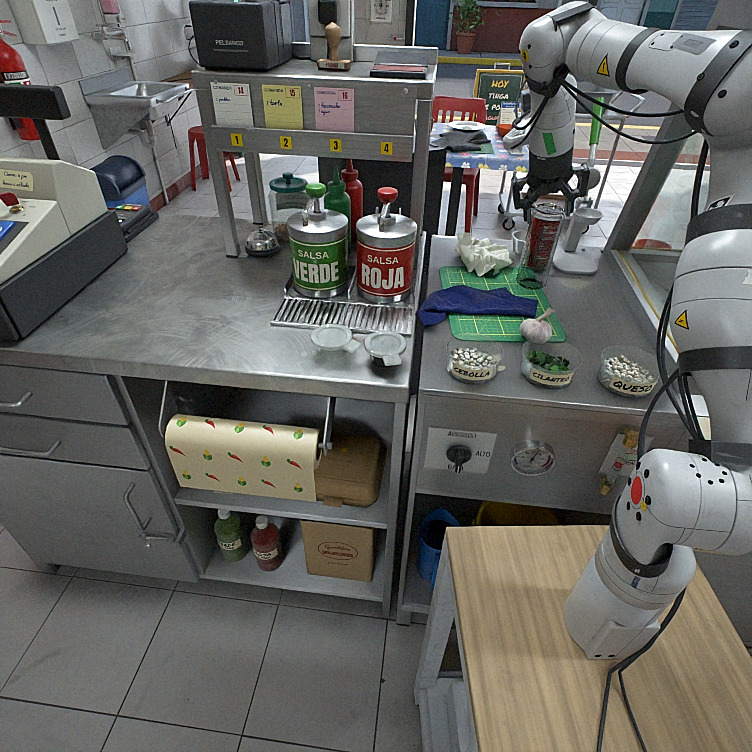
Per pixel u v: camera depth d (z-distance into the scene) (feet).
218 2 2.778
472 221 12.198
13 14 7.700
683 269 1.622
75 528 4.121
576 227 3.782
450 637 4.514
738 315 1.475
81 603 4.686
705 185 14.738
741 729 1.887
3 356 2.867
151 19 11.304
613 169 15.793
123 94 10.011
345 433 4.358
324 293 3.251
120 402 3.053
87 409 3.098
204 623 4.566
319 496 3.670
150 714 4.001
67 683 4.161
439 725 3.572
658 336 1.934
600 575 1.861
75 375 2.909
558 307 3.308
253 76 2.943
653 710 1.930
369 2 14.156
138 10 10.803
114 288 3.383
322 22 3.155
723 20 2.538
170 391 2.886
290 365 2.761
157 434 3.448
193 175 13.238
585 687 1.988
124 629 4.510
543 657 2.073
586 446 2.770
